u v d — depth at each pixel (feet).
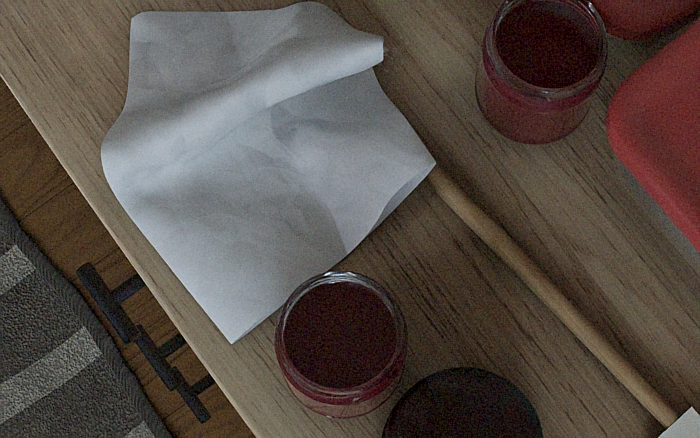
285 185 2.711
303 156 2.702
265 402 2.616
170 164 2.664
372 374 2.385
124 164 2.624
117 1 2.820
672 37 2.784
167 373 3.539
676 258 2.672
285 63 2.571
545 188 2.710
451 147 2.733
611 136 2.472
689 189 2.421
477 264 2.675
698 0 2.610
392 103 2.694
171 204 2.684
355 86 2.759
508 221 2.695
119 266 5.382
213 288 2.636
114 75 2.780
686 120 2.462
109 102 2.766
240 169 2.722
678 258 2.671
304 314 2.412
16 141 5.514
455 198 2.670
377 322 2.407
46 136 2.752
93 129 2.753
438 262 2.677
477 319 2.649
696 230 2.401
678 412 2.598
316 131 2.688
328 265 2.670
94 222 5.427
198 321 2.656
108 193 2.720
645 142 2.439
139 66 2.779
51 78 2.781
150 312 5.336
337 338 2.401
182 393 4.204
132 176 2.659
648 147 2.437
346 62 2.562
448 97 2.758
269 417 2.609
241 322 2.619
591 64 2.515
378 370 2.386
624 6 2.608
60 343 5.285
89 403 5.228
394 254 2.682
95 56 2.791
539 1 2.546
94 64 2.787
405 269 2.674
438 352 2.634
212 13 2.806
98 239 5.410
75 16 2.813
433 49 2.783
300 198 2.704
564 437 2.591
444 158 2.727
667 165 2.429
